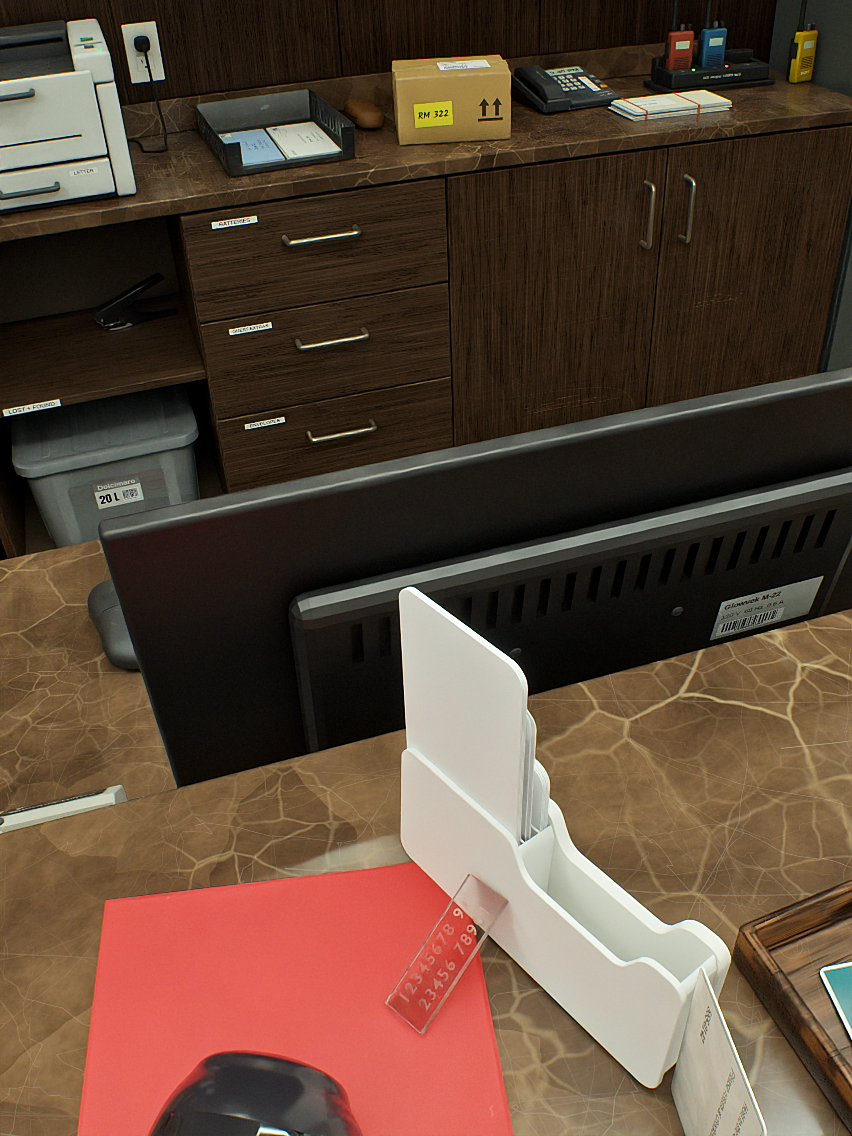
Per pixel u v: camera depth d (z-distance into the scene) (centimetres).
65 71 172.0
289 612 51.0
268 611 52.0
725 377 249.8
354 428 226.1
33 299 233.4
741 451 54.8
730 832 46.7
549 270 218.4
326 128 214.2
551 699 53.9
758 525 56.2
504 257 213.4
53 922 44.4
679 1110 36.6
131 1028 40.2
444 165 197.3
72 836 48.1
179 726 56.2
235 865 46.5
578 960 38.0
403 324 215.2
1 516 214.2
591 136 205.6
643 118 213.9
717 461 54.8
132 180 185.6
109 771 77.7
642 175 212.1
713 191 219.3
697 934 35.4
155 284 226.4
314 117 221.5
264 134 213.7
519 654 57.4
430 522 51.2
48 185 180.9
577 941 37.6
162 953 42.8
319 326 209.7
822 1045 36.5
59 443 224.1
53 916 44.6
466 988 41.1
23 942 43.6
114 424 229.6
